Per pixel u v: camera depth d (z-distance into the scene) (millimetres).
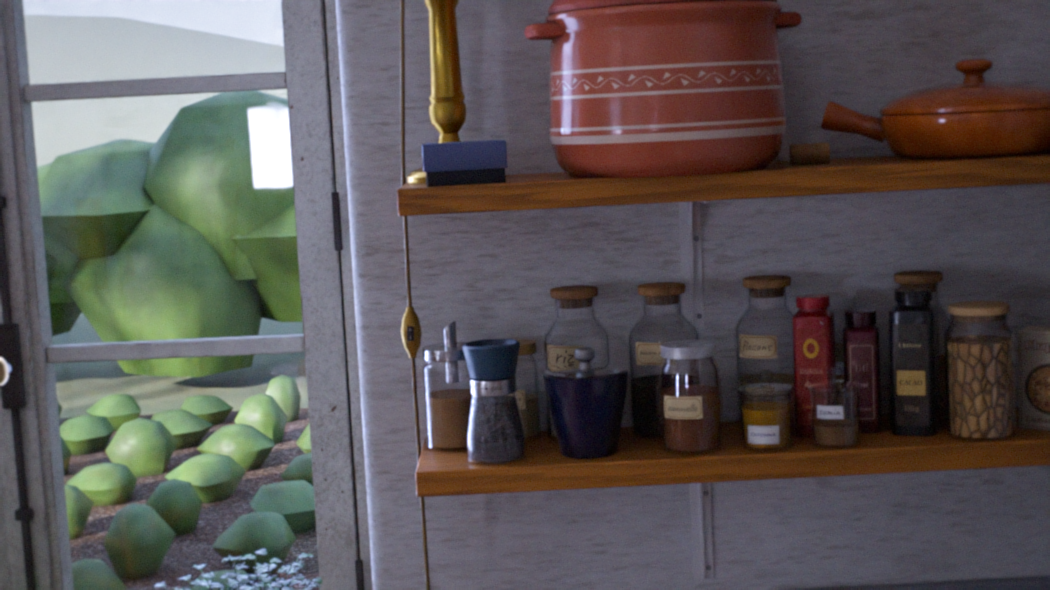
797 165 1813
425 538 1938
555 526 2007
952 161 1737
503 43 1936
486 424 1812
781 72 1772
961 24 1937
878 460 1800
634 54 1679
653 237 1965
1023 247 1969
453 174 1748
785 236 1966
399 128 1948
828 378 1853
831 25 1936
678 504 2005
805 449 1812
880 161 1808
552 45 1776
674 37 1671
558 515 2005
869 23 1936
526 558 2012
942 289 1975
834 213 1963
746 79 1698
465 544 2009
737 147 1701
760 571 2015
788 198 1960
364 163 1952
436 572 2013
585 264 1968
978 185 1740
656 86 1675
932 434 1845
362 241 1964
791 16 1774
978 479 2003
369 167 1953
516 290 1972
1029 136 1745
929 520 2009
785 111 1781
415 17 1932
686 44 1672
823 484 2003
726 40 1684
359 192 1957
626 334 1979
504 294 1972
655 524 2007
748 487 2003
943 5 1934
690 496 2000
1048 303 1977
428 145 1740
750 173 1737
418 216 1960
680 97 1674
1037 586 2004
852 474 1802
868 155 1955
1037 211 1964
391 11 1931
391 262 1967
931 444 1805
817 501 2005
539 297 1973
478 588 2016
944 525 2010
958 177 1739
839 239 1967
